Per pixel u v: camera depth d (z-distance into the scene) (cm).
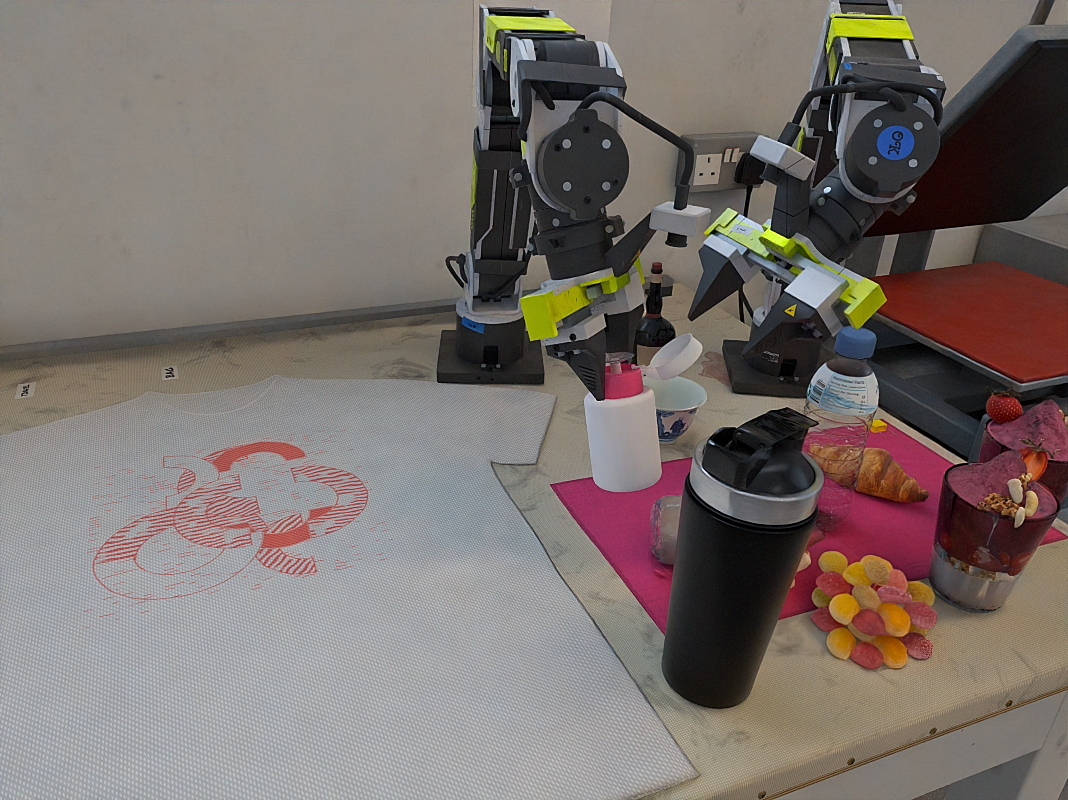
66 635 68.1
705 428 102.9
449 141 122.5
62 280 111.1
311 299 125.1
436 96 119.0
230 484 87.5
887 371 137.4
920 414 128.4
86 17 99.7
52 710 61.6
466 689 64.5
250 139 112.1
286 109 112.2
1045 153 126.7
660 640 70.6
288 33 108.4
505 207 98.0
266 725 61.0
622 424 69.1
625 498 88.6
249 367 112.6
